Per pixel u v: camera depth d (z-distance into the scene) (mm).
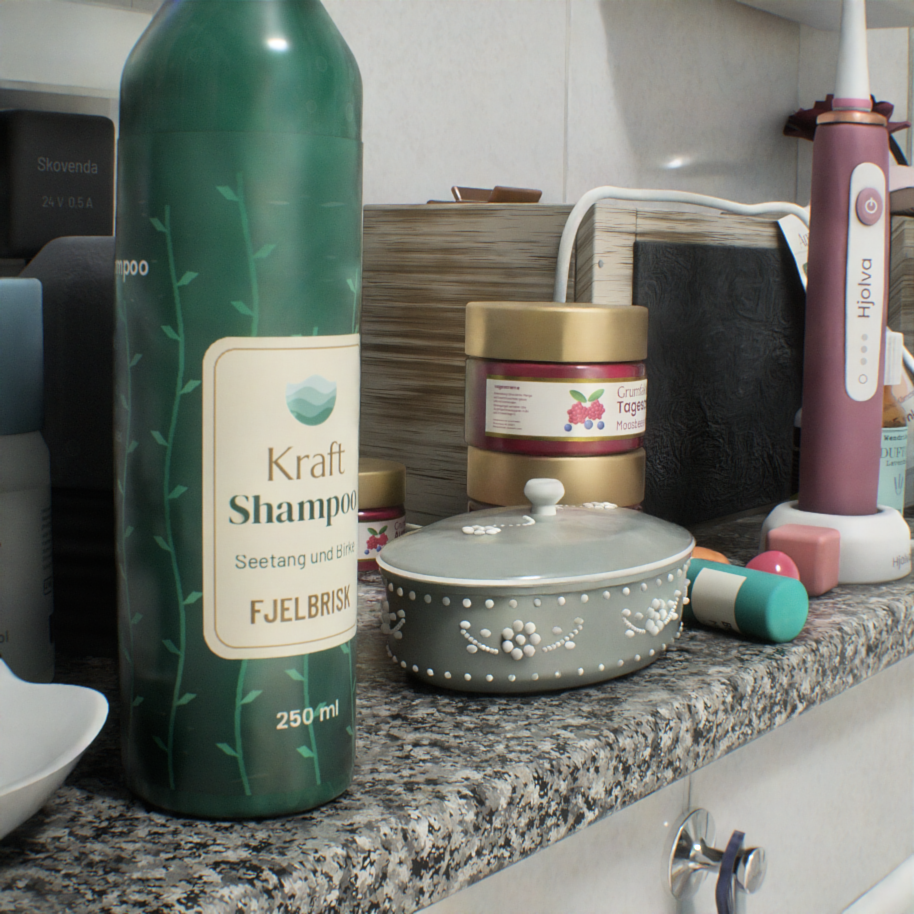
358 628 442
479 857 307
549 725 352
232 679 281
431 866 295
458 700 372
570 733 346
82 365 390
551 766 328
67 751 254
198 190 271
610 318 474
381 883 283
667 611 402
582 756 337
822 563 491
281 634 283
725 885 405
